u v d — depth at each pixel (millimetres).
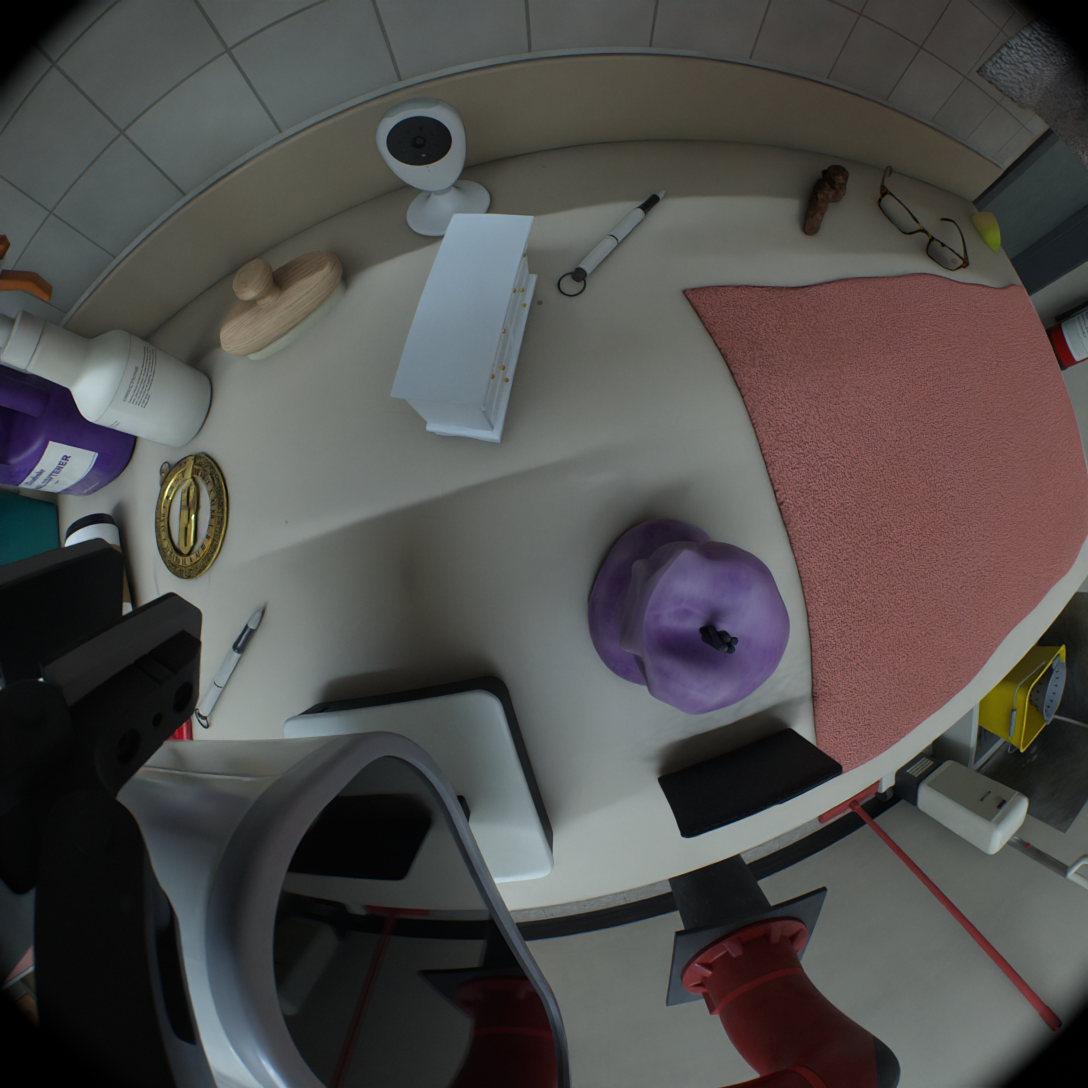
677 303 251
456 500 247
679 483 245
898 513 236
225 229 213
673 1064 364
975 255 251
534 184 261
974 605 229
